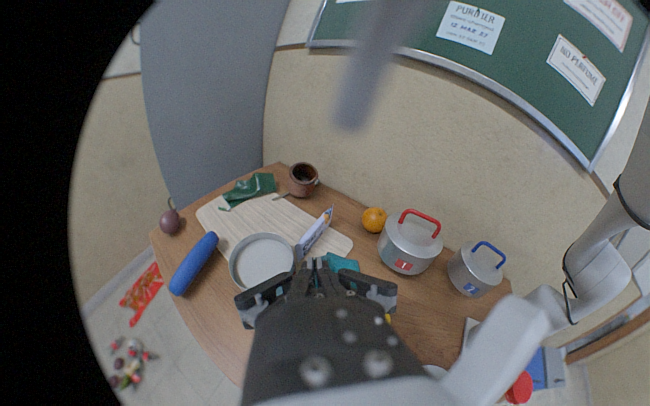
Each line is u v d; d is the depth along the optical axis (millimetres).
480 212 433
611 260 92
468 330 313
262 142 535
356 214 493
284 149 525
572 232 343
